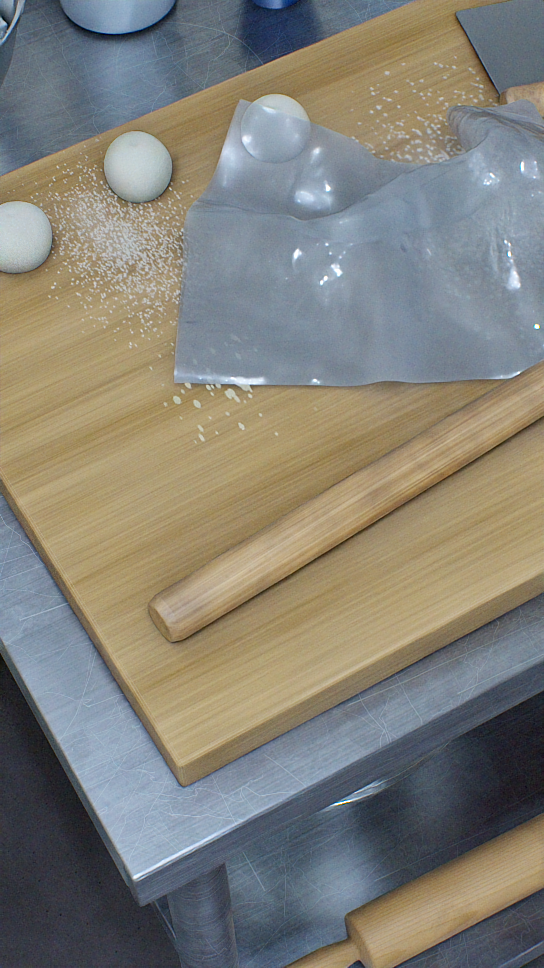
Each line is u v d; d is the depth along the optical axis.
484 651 0.930
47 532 0.948
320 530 0.914
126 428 0.987
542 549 0.932
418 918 1.445
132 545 0.941
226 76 1.190
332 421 0.985
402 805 1.560
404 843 1.539
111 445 0.980
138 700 0.889
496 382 0.998
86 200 1.087
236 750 0.888
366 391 0.997
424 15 1.178
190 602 0.889
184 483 0.964
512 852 1.473
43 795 1.815
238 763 0.897
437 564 0.929
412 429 0.980
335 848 1.539
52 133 1.164
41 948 1.722
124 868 0.880
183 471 0.968
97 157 1.110
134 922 1.734
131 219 1.079
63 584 0.938
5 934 1.731
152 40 1.213
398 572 0.927
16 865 1.772
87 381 1.007
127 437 0.983
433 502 0.952
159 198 1.088
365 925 1.441
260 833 0.902
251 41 1.210
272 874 1.527
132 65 1.199
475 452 0.950
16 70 1.200
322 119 1.124
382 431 0.980
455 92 1.135
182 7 1.232
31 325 1.032
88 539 0.944
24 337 1.027
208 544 0.940
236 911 1.508
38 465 0.974
